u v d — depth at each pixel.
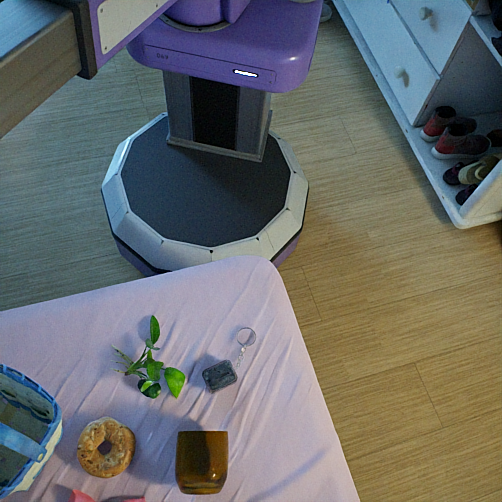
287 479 0.768
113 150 1.712
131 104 1.815
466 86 1.673
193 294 0.897
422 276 1.598
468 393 1.434
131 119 1.783
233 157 1.435
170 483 0.753
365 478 1.302
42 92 0.517
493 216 1.643
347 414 1.373
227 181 1.394
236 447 0.783
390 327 1.505
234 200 1.367
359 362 1.445
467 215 1.606
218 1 0.808
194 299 0.893
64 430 0.773
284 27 0.860
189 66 0.872
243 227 1.329
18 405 0.767
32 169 1.644
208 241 1.299
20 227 1.542
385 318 1.517
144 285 0.901
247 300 0.902
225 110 1.288
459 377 1.454
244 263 0.941
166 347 0.848
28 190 1.606
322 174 1.752
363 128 1.870
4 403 0.776
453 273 1.614
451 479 1.320
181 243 1.289
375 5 1.844
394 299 1.550
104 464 0.733
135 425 0.786
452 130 1.682
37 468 0.696
